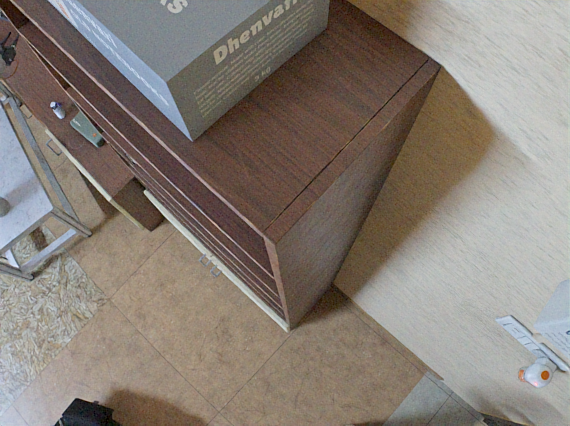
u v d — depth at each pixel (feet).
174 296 7.467
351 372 7.112
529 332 3.053
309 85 1.734
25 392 6.898
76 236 7.764
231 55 1.445
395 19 1.766
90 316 7.337
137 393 6.964
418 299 4.526
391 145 2.125
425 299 4.354
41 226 7.814
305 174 1.622
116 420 6.816
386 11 1.766
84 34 1.772
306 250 2.242
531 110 1.589
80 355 7.129
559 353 2.959
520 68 1.480
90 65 1.768
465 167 2.209
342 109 1.703
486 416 6.676
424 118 2.157
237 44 1.424
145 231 7.805
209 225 3.467
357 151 1.650
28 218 6.279
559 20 1.215
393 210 3.293
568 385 3.256
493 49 1.509
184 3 1.378
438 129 2.139
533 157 1.771
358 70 1.758
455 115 1.962
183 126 1.571
